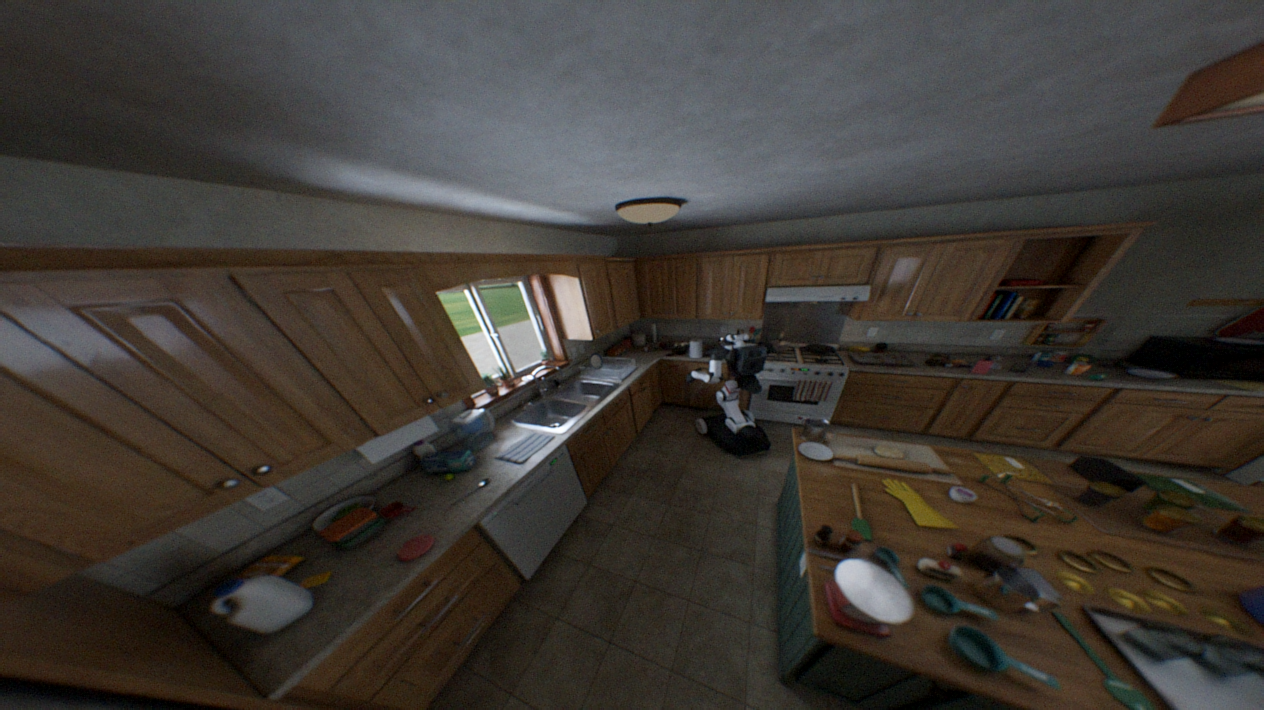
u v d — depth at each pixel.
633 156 0.827
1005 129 0.788
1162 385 1.840
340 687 0.825
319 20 0.344
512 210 1.442
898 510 1.062
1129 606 0.746
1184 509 0.896
